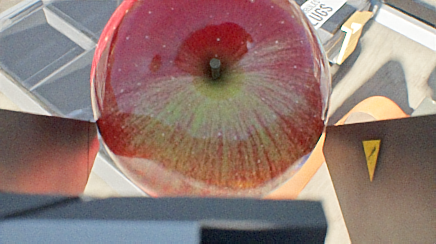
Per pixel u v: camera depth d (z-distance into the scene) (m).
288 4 0.135
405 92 0.467
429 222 0.080
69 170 0.125
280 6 0.132
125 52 0.127
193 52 0.129
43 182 0.106
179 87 0.127
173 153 0.125
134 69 0.127
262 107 0.125
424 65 0.493
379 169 0.104
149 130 0.125
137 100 0.126
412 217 0.087
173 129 0.124
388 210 0.099
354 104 0.456
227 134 0.123
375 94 0.465
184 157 0.125
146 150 0.127
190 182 0.129
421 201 0.083
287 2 0.135
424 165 0.082
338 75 0.480
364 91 0.467
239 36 0.129
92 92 0.141
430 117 0.080
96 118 0.141
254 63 0.129
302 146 0.133
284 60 0.128
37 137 0.102
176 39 0.126
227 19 0.128
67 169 0.123
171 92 0.126
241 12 0.128
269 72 0.127
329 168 0.148
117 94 0.129
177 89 0.126
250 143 0.124
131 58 0.127
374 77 0.480
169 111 0.124
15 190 0.091
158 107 0.125
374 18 0.537
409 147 0.089
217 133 0.123
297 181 0.392
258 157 0.125
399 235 0.093
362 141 0.115
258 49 0.129
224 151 0.123
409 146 0.089
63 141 0.120
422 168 0.083
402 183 0.092
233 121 0.124
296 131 0.128
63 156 0.120
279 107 0.126
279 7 0.131
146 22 0.126
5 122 0.086
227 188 0.129
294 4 0.138
